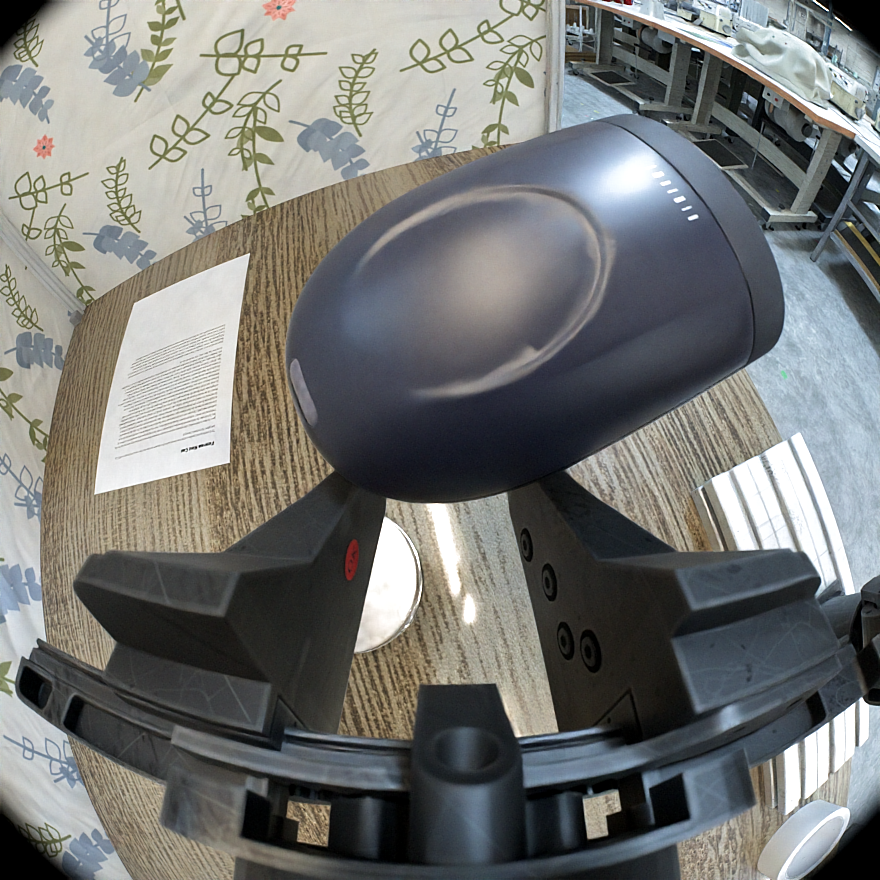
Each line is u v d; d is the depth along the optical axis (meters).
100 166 0.337
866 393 1.025
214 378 0.403
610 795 0.210
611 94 2.080
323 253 0.461
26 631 0.264
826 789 0.138
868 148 0.621
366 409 0.067
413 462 0.068
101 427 0.401
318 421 0.073
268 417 0.375
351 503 0.081
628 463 0.320
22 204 0.296
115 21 0.164
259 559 0.058
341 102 0.413
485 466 0.067
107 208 0.399
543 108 0.480
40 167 0.272
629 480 0.315
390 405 0.066
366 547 0.093
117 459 0.378
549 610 0.082
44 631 0.295
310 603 0.062
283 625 0.052
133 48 0.216
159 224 0.469
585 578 0.065
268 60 0.323
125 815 0.199
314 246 0.469
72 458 0.390
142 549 0.332
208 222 0.506
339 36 0.322
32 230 0.343
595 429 0.065
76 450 0.394
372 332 0.066
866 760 0.432
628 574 0.052
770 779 0.168
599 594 0.060
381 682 0.272
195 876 0.171
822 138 0.861
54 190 0.318
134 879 0.142
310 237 0.478
